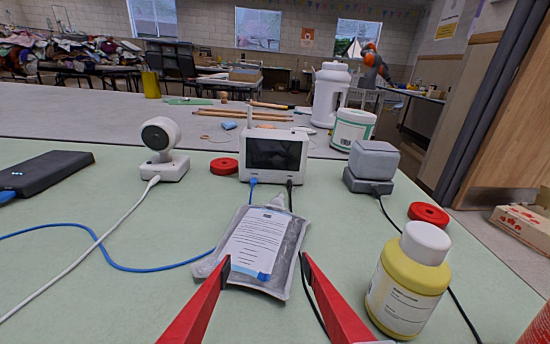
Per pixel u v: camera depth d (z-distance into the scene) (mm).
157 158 434
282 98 6376
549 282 1209
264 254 246
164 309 212
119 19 7047
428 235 178
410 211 378
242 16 7146
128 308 210
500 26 1367
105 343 184
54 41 2291
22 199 338
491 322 228
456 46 2939
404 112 4020
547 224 1470
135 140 591
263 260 240
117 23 7092
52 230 288
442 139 1776
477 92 1481
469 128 1535
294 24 7259
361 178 431
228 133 713
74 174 414
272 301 228
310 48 7576
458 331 217
